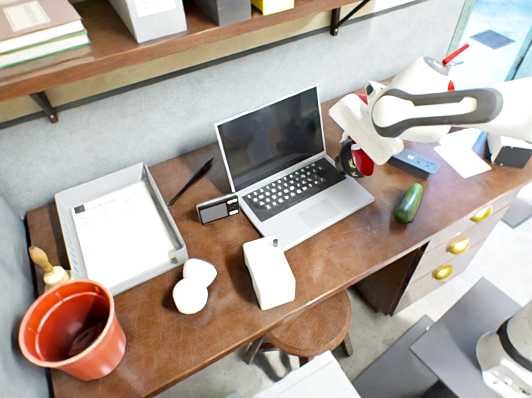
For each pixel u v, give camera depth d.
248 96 1.230
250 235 1.005
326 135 1.272
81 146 1.053
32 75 0.624
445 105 0.673
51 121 0.944
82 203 1.093
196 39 0.719
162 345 0.817
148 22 0.676
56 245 1.002
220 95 1.173
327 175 1.124
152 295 0.897
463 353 0.978
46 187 1.081
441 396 1.186
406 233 0.995
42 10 0.692
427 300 1.649
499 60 2.964
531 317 0.698
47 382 0.816
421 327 1.557
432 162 1.113
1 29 0.644
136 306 0.879
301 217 1.020
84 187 1.069
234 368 1.483
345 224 1.020
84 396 0.754
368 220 1.027
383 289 1.476
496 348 0.907
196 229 1.024
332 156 1.202
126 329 0.843
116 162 1.143
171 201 1.079
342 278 0.912
